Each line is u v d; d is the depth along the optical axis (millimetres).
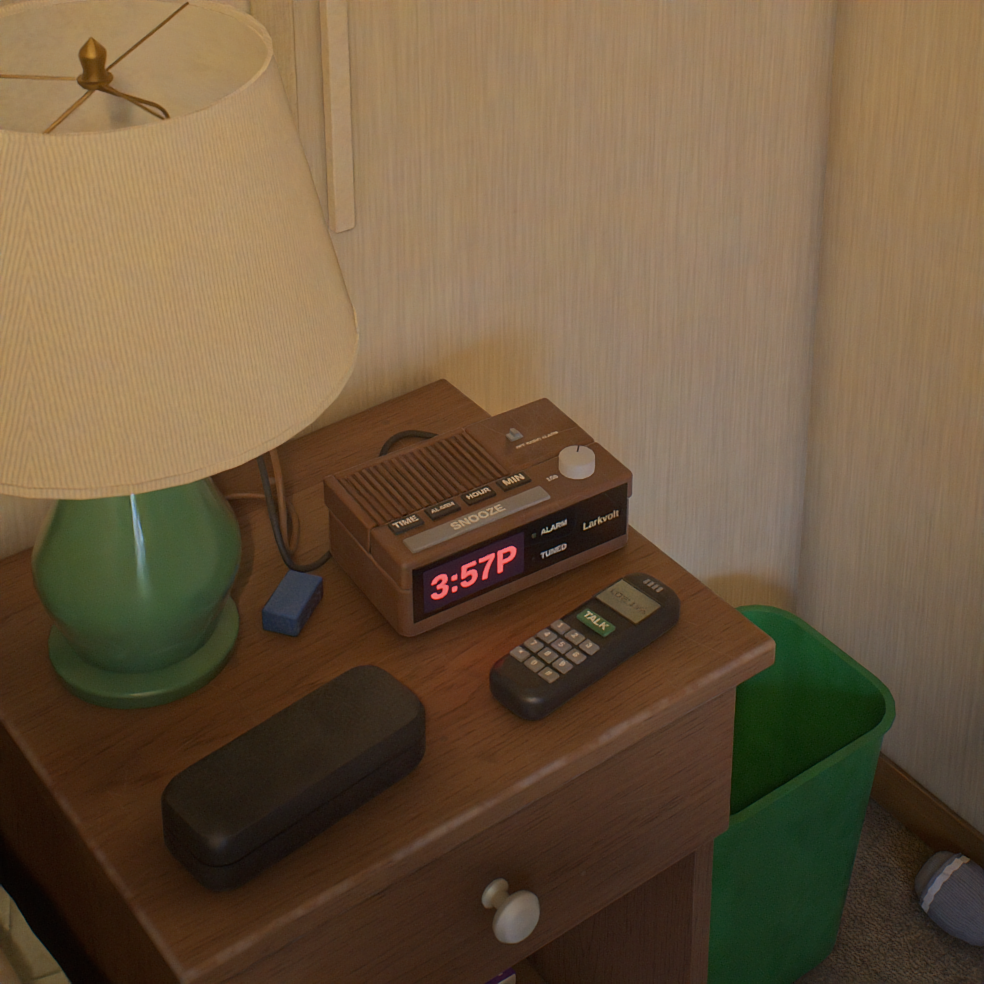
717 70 1727
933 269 1779
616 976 1562
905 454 1870
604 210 1696
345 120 1475
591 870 1321
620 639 1303
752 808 1648
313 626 1345
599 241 1705
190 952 1102
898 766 1991
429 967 1247
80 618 1243
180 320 1100
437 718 1265
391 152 1528
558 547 1374
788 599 2055
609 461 1404
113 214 1076
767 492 1973
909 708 1957
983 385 1763
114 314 1085
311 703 1213
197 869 1131
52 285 1079
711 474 1907
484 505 1357
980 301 1740
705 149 1751
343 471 1392
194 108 1303
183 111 1307
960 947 1866
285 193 1154
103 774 1222
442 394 1601
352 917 1187
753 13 1732
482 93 1567
